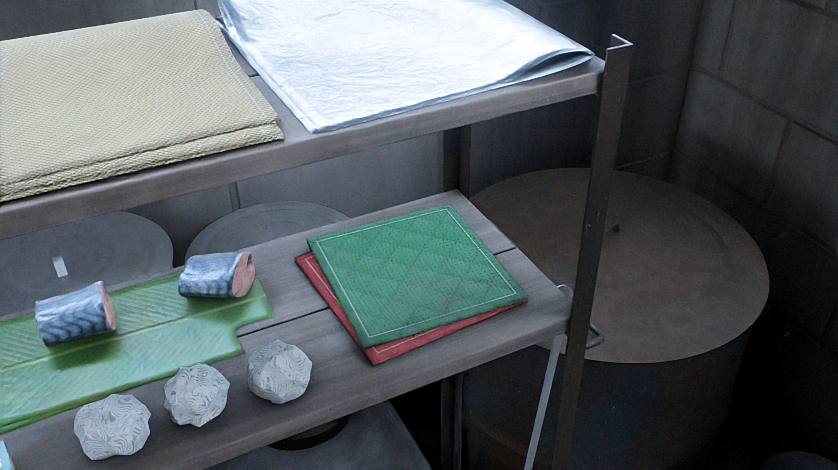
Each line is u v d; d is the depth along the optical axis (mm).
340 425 1548
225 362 744
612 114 659
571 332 798
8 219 476
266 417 689
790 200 1766
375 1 718
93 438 629
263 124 551
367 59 651
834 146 1624
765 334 1950
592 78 634
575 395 864
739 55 1787
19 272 1171
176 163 518
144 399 707
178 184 515
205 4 1312
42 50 611
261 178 1540
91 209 497
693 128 1985
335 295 814
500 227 1490
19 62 599
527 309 804
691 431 1370
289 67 639
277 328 783
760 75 1748
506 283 821
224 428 679
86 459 653
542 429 1358
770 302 1913
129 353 753
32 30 1212
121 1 1249
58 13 1216
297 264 868
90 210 497
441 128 590
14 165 504
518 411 1368
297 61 649
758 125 1792
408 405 2123
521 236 1460
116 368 737
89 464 649
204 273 796
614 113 659
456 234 893
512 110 613
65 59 608
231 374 731
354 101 588
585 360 1226
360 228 904
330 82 616
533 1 1618
